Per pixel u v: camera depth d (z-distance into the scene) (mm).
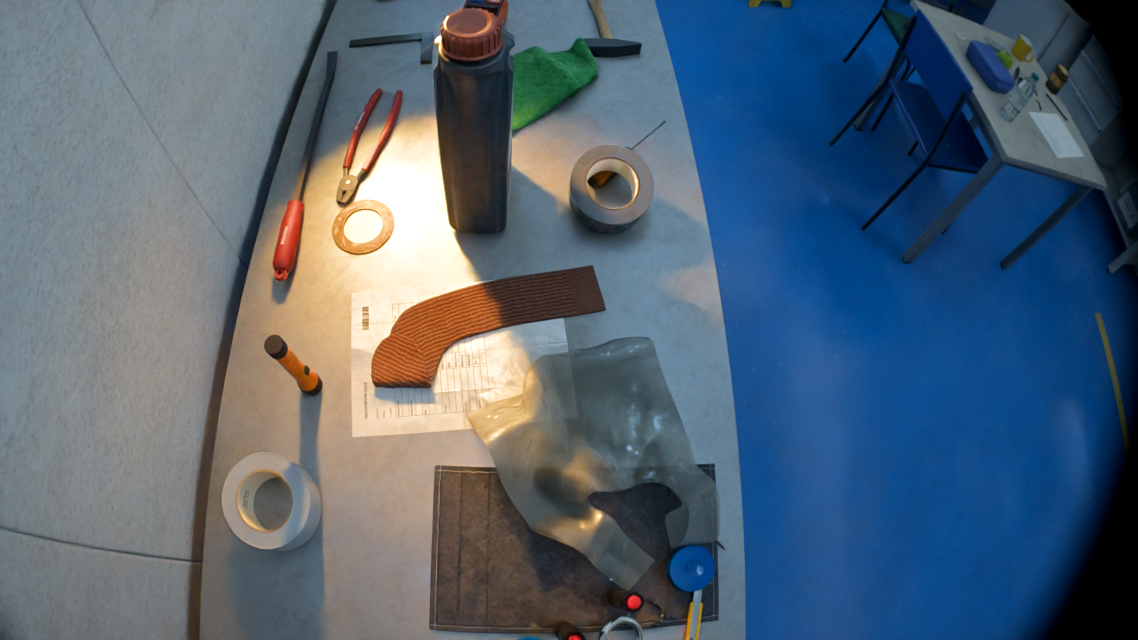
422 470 697
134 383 581
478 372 759
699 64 2359
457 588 626
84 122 462
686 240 859
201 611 588
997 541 1363
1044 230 1600
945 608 1280
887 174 2111
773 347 1741
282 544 599
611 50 1036
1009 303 1822
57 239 437
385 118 968
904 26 1935
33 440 386
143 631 507
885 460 1548
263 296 806
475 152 686
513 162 922
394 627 601
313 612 604
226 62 778
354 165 919
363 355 767
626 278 827
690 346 778
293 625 593
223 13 739
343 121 966
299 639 585
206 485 744
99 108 485
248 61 856
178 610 602
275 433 712
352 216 872
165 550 603
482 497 680
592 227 855
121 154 540
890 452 1560
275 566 628
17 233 375
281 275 796
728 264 1882
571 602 619
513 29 1087
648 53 1062
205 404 764
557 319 796
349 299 806
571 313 796
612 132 957
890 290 1843
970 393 1642
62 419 437
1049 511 1380
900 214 2012
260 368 754
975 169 1577
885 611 1309
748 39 2477
